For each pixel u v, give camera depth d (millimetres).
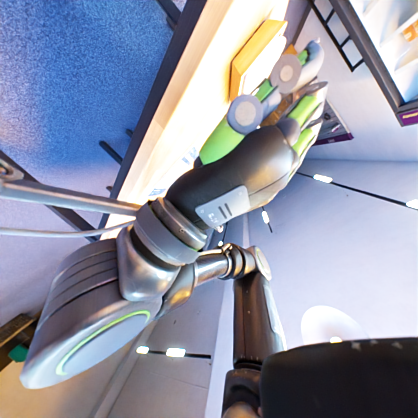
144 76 734
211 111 273
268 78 65
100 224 435
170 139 236
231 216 97
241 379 127
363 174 2169
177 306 108
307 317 759
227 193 75
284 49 1919
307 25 1581
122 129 897
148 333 3444
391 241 1263
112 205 71
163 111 191
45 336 50
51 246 1288
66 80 514
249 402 118
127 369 2813
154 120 200
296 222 2561
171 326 3037
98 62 545
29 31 378
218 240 5229
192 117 235
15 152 560
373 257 1279
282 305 1591
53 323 53
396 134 1627
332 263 1524
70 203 60
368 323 1000
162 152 251
